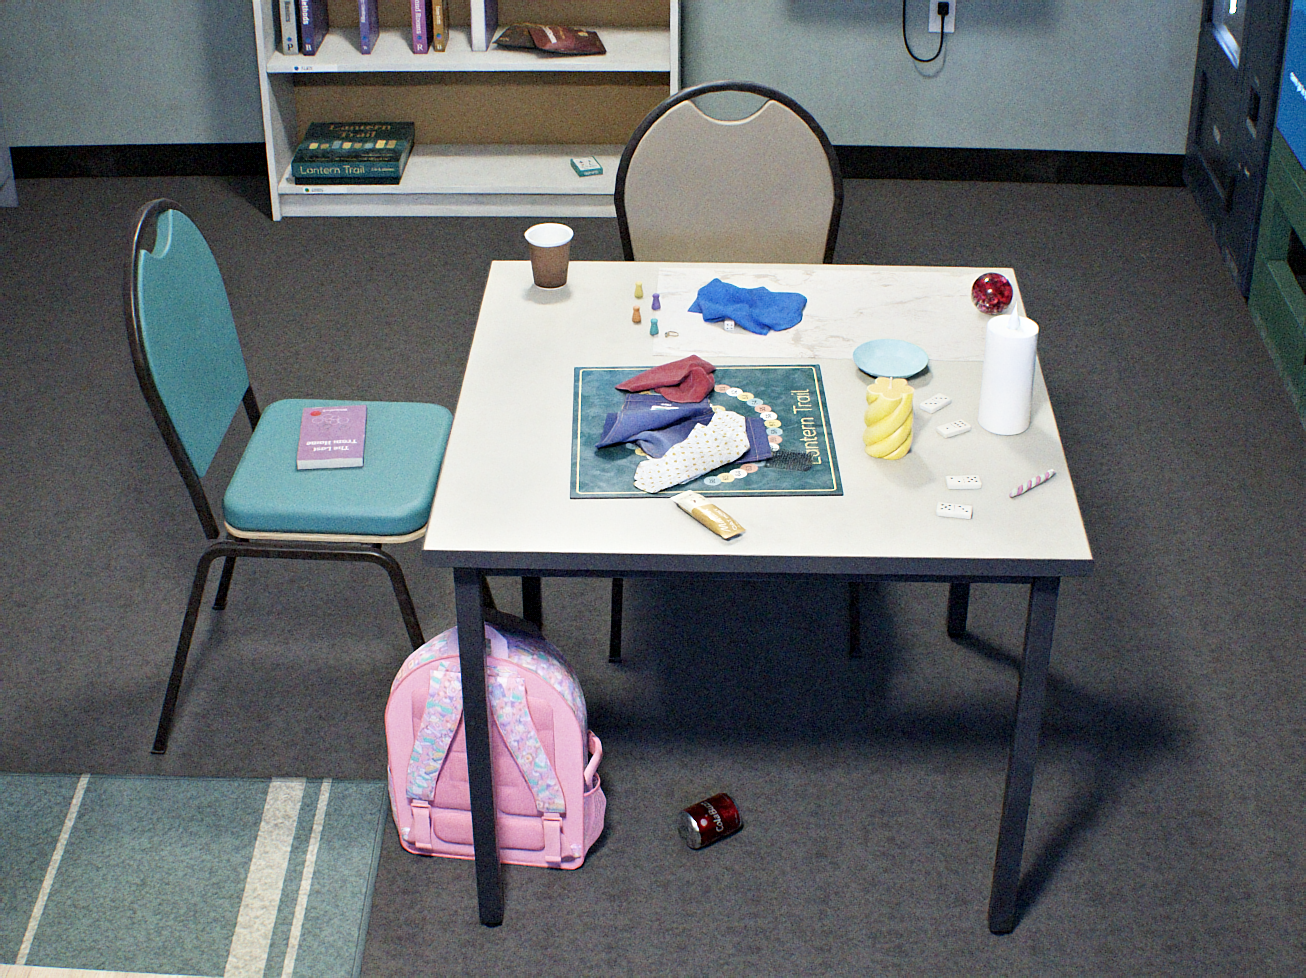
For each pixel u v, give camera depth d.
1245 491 4.175
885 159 5.555
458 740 3.083
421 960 3.029
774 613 3.810
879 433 2.836
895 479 2.813
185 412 3.178
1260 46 4.622
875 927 3.088
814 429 2.926
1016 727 2.844
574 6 5.337
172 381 3.142
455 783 3.134
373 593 3.871
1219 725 3.504
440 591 3.876
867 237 5.254
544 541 2.683
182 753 3.452
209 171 5.640
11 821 3.283
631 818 3.313
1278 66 4.505
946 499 2.768
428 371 4.634
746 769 3.419
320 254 5.183
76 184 5.618
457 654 3.004
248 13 5.386
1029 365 2.864
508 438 2.914
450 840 3.201
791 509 2.748
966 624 3.775
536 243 3.273
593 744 3.186
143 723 3.523
